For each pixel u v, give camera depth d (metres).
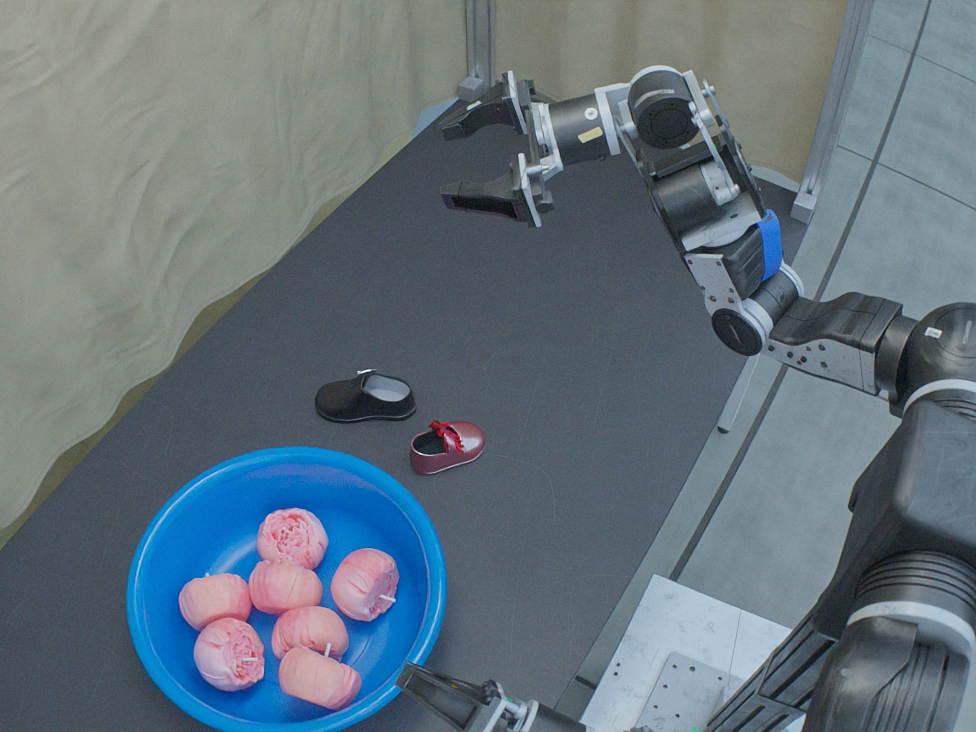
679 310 1.263
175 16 0.950
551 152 0.694
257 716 0.871
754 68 1.337
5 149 0.826
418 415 1.151
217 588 0.897
